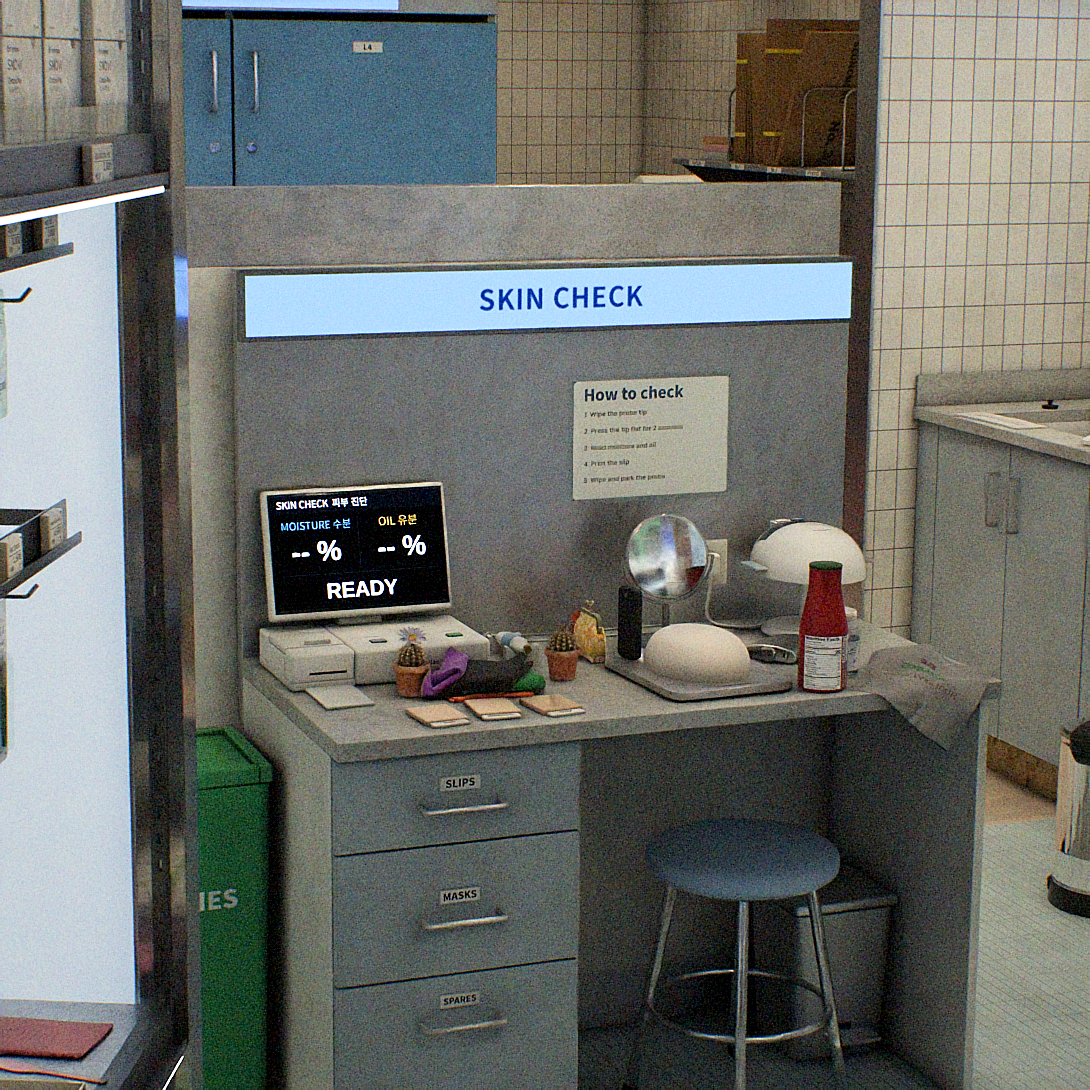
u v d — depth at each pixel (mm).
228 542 4144
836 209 4450
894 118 6137
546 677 4023
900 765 4333
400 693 3893
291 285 4028
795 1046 4369
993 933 5034
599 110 9254
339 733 3673
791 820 4578
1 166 1958
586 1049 4419
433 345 4160
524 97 9136
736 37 8528
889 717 4359
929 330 6285
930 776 4235
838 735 4547
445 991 3778
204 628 4157
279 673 3982
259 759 3925
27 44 2100
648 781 4452
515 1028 3834
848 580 4233
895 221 6192
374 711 3801
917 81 6142
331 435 4123
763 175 8322
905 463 6332
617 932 4485
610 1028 4517
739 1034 4026
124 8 2373
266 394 4069
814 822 4597
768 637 4213
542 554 4306
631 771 4435
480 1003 3804
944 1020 4242
